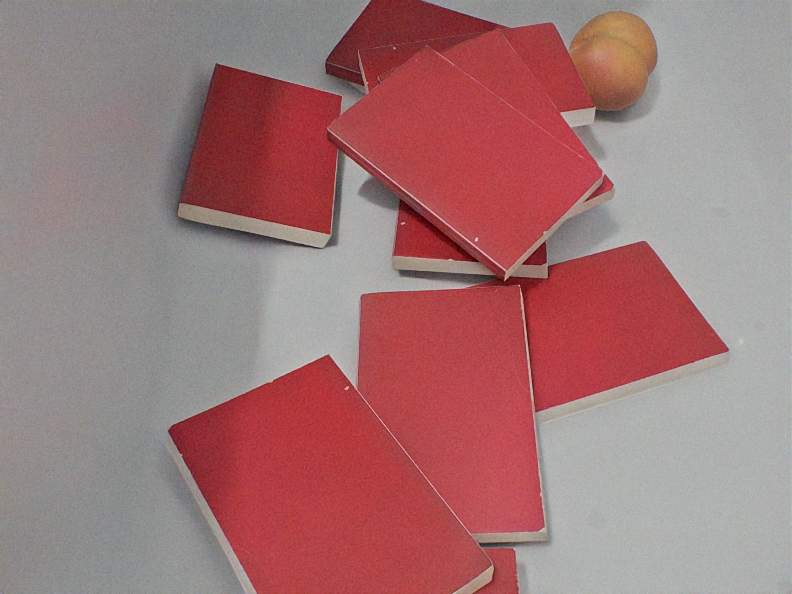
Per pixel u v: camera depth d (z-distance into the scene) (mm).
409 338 546
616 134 732
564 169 587
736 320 596
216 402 534
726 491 510
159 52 632
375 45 748
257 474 462
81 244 476
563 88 666
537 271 590
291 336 575
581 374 547
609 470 518
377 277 615
